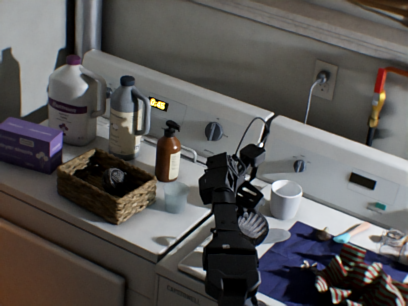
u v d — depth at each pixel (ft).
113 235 7.500
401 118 8.087
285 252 7.356
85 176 8.189
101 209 7.645
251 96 8.908
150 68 9.486
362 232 7.714
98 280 7.675
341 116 8.427
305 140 8.198
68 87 8.400
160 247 7.391
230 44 8.792
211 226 7.720
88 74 8.413
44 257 7.961
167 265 7.187
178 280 7.141
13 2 8.605
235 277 5.078
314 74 8.386
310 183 8.212
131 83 8.217
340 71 8.236
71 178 7.723
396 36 7.912
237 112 8.511
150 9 9.164
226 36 8.779
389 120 8.163
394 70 7.798
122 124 8.330
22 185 8.026
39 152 8.139
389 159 7.891
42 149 8.109
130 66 9.119
